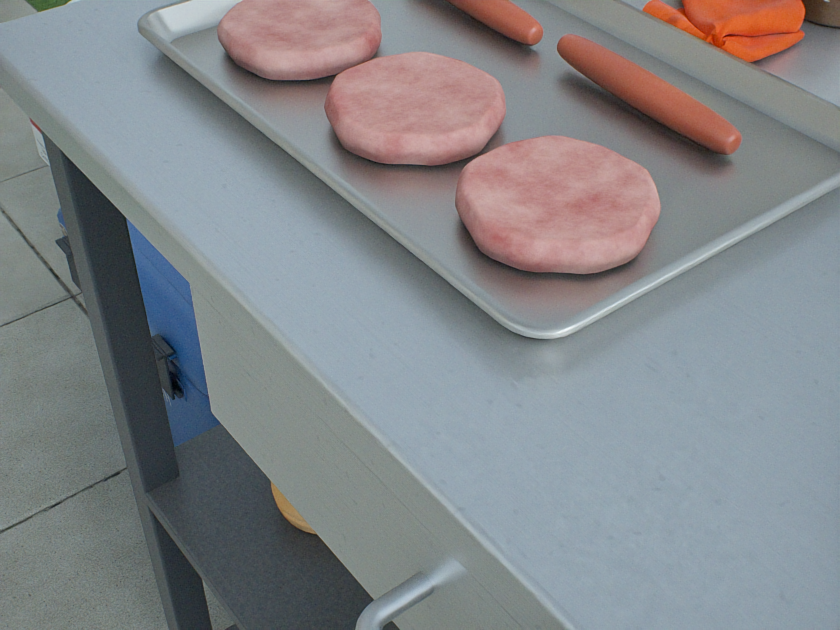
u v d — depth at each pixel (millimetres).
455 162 603
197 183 589
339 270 534
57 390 1745
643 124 634
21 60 692
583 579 399
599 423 457
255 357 568
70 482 1602
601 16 728
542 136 586
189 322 1315
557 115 641
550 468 439
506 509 423
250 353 572
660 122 626
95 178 628
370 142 590
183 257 558
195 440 1030
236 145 618
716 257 543
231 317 536
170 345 1324
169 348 1313
